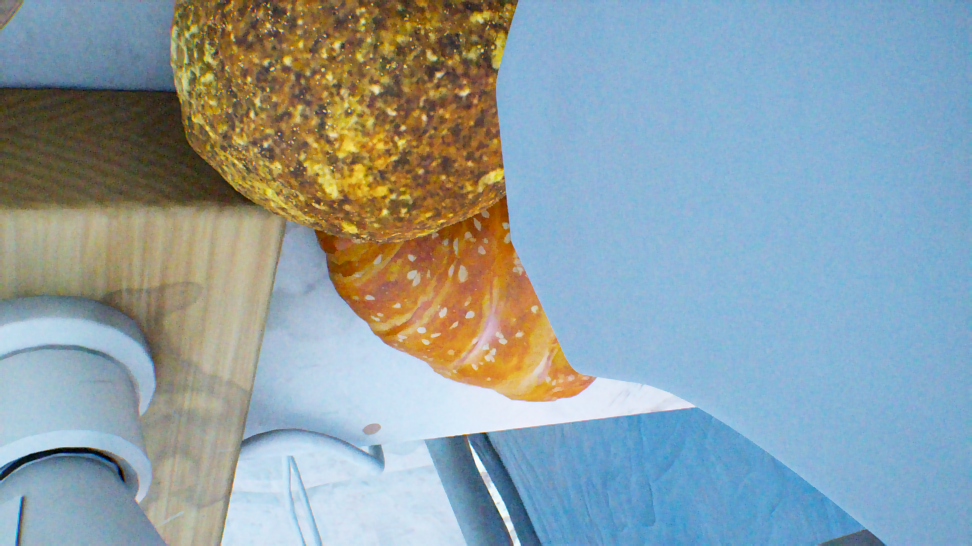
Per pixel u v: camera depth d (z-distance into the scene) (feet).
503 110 0.237
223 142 0.741
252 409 1.276
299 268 1.149
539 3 0.167
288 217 0.804
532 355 1.121
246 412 1.027
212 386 0.979
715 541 3.105
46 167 0.827
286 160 0.723
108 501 0.760
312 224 0.782
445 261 1.076
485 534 3.797
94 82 0.918
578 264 0.165
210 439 1.028
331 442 1.327
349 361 1.279
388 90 0.689
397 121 0.703
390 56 0.681
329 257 1.087
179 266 0.870
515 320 1.093
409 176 0.739
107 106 0.902
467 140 0.735
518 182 0.228
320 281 1.173
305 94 0.694
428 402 1.388
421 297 1.083
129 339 0.869
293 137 0.709
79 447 0.791
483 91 0.711
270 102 0.701
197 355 0.946
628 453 3.472
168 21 0.904
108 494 0.769
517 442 4.088
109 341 0.854
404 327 1.107
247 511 3.824
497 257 1.080
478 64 0.698
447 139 0.728
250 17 0.690
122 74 0.923
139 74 0.928
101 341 0.850
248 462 4.005
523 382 1.157
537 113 0.185
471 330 1.105
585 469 3.670
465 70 0.696
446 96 0.703
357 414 1.353
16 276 0.821
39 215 0.795
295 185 0.735
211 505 1.098
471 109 0.718
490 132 0.737
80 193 0.817
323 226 0.778
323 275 1.168
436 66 0.689
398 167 0.730
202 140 0.766
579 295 0.168
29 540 0.711
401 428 1.405
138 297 0.877
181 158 0.879
